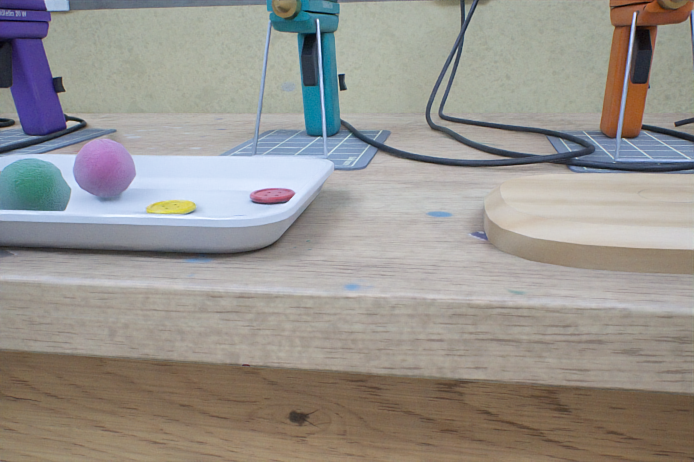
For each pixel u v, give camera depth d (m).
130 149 0.612
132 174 0.410
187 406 0.323
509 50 0.811
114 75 0.905
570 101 0.817
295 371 0.307
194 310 0.282
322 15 0.569
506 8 0.797
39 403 0.338
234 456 0.328
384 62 0.840
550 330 0.258
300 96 0.871
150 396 0.325
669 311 0.248
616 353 0.257
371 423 0.309
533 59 0.810
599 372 0.260
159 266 0.301
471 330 0.264
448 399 0.298
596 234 0.285
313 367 0.281
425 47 0.826
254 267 0.297
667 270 0.279
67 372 0.329
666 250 0.277
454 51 0.723
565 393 0.288
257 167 0.435
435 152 0.565
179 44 0.877
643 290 0.263
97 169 0.394
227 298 0.278
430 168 0.501
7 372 0.335
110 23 0.884
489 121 0.746
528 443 0.298
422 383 0.298
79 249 0.328
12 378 0.336
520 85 0.821
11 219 0.312
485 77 0.825
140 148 0.616
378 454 0.313
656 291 0.261
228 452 0.327
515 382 0.268
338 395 0.307
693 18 0.485
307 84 0.596
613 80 0.582
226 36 0.863
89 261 0.310
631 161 0.493
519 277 0.279
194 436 0.328
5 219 0.313
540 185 0.360
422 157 0.523
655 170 0.462
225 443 0.326
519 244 0.302
